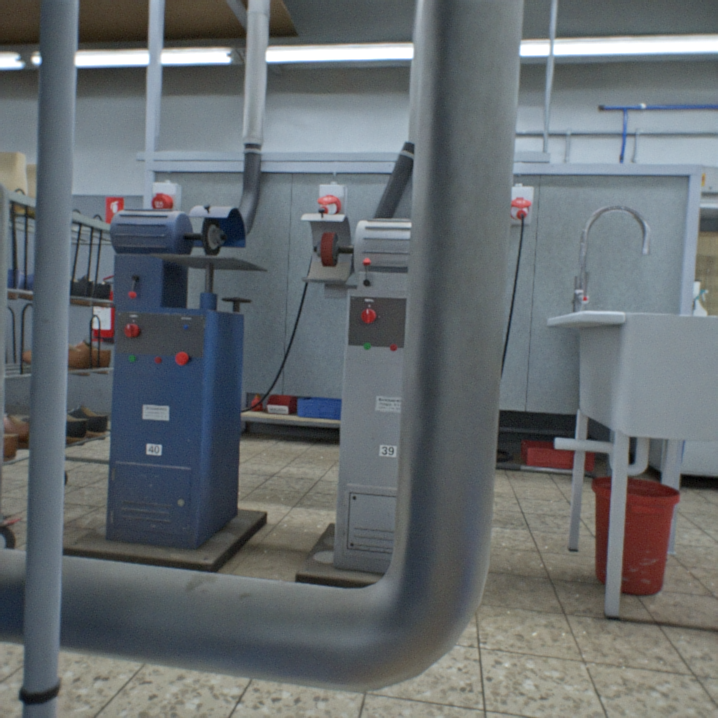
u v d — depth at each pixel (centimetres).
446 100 44.1
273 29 378.0
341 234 201.9
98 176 451.3
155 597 50.2
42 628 39.7
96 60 402.5
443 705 122.5
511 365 229.2
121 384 191.6
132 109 445.1
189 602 49.7
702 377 158.5
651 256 220.0
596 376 191.1
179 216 202.7
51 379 39.1
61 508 40.5
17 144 460.9
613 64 391.6
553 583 188.2
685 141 386.5
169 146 441.6
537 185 225.4
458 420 44.6
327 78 421.5
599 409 187.3
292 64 425.0
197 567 178.7
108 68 447.0
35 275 38.9
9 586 51.9
